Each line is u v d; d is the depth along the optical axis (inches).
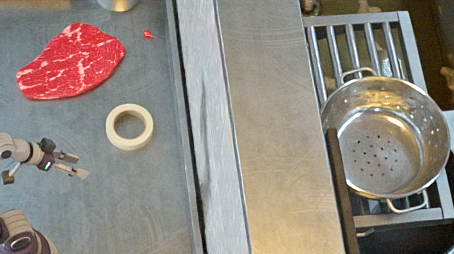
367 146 83.98
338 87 82.19
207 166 92.86
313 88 72.83
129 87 109.61
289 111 71.92
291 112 71.89
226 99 77.06
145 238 102.51
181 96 105.09
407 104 84.13
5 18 112.15
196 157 101.73
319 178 69.90
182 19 105.00
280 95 72.40
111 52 110.40
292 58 73.75
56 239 101.75
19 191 103.63
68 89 108.17
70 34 111.05
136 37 112.29
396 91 87.31
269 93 72.41
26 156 86.47
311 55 88.13
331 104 82.57
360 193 79.43
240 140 70.69
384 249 102.62
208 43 85.24
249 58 73.50
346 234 74.53
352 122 84.77
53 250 99.29
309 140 71.07
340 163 76.85
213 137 86.78
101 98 108.81
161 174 105.59
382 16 90.14
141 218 103.39
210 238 95.04
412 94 83.28
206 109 90.22
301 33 74.71
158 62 111.15
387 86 83.61
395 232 104.45
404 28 89.77
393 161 83.57
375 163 83.38
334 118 83.87
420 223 82.46
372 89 83.91
